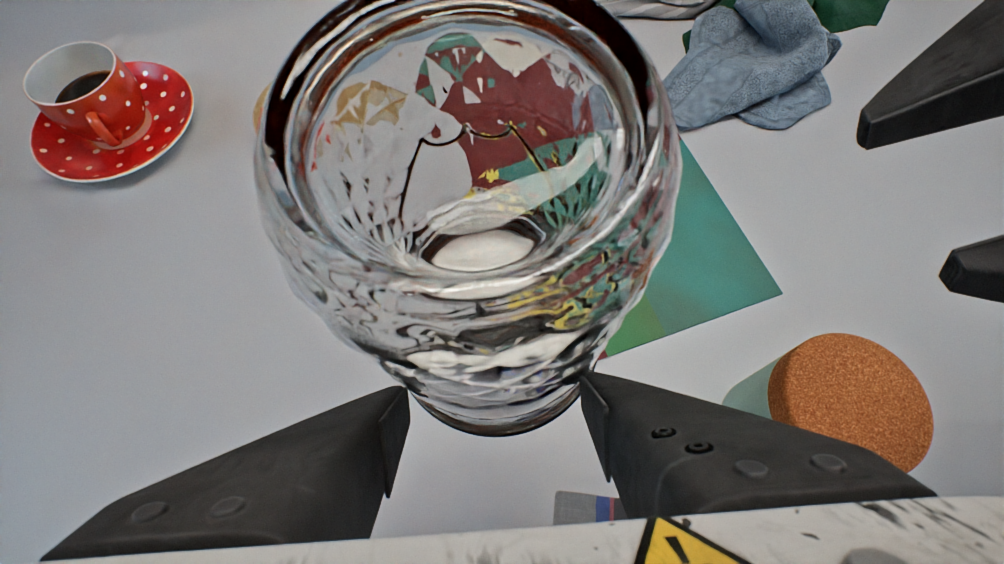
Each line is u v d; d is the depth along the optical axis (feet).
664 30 1.920
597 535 0.191
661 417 0.336
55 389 1.332
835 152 1.661
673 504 0.249
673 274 1.459
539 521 1.190
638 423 0.335
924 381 1.328
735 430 0.301
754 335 1.387
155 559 0.193
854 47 1.876
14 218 1.567
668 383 1.331
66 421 1.295
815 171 1.628
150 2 2.011
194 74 1.834
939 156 1.653
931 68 0.418
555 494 1.212
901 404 0.962
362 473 0.333
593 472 1.236
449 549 0.188
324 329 1.402
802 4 1.681
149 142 1.654
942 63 0.415
